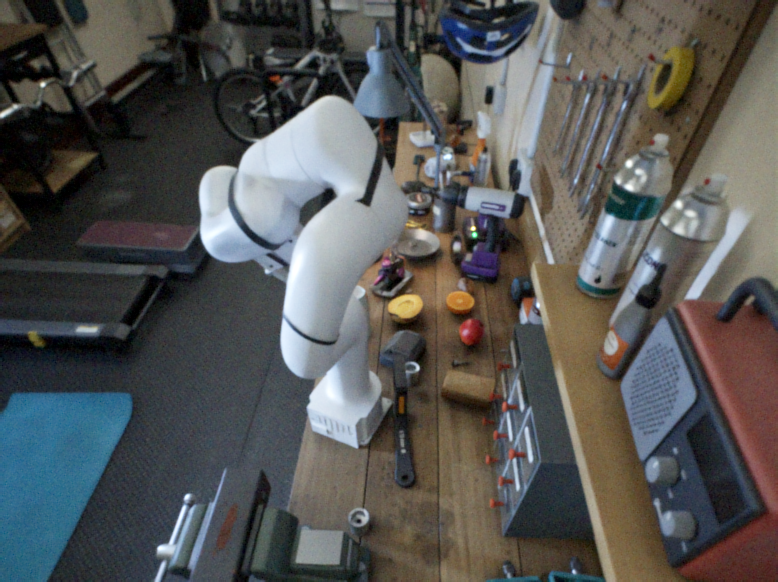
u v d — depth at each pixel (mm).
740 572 327
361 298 964
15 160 2879
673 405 365
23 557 1589
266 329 2401
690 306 381
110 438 1919
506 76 1799
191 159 3674
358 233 465
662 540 368
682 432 353
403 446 840
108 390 2095
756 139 459
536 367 661
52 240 2862
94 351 2252
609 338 482
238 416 2026
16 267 2425
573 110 936
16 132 2703
